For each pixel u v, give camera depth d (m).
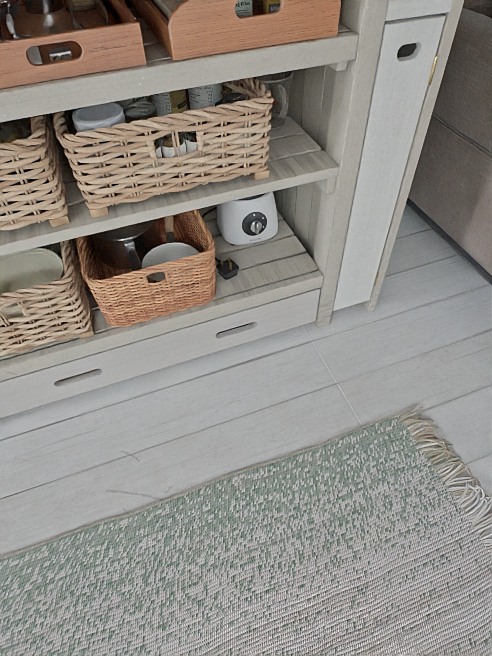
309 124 1.047
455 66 1.056
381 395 1.154
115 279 0.919
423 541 0.915
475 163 1.138
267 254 1.201
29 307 0.931
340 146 0.883
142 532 0.941
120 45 0.622
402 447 1.051
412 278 1.434
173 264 0.947
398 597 0.851
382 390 1.164
